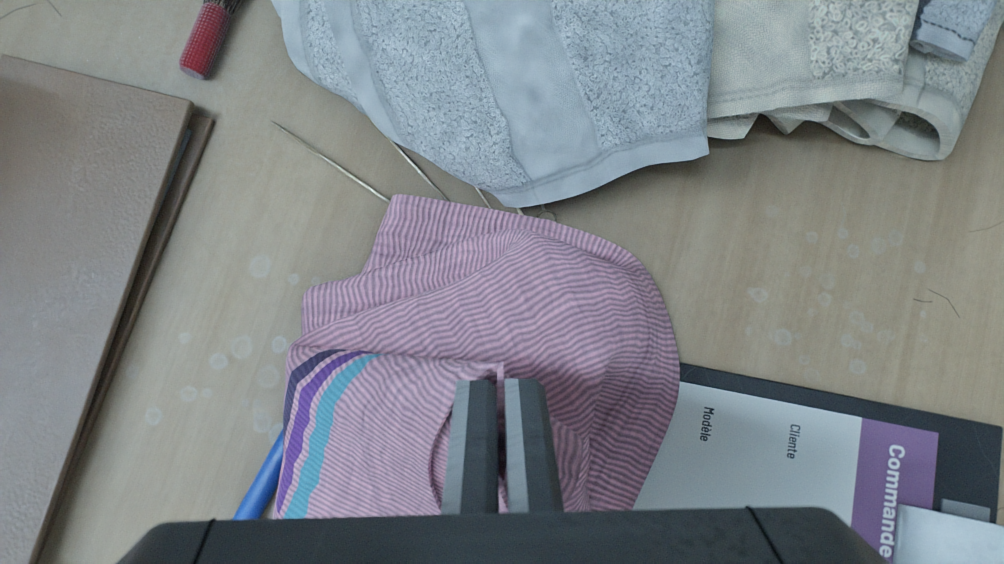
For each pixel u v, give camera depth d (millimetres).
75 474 264
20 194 268
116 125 273
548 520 91
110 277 262
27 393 255
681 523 90
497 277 237
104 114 273
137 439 266
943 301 278
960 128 271
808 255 280
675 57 230
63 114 273
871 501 261
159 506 262
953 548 252
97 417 267
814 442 265
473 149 254
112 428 267
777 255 280
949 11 245
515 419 137
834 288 278
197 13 296
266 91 290
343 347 253
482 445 128
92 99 274
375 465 218
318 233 280
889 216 283
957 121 266
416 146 263
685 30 225
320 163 285
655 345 258
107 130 272
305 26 264
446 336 238
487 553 86
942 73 263
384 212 282
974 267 280
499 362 165
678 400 267
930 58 263
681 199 284
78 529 260
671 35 227
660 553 86
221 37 288
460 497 113
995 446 265
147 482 263
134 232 265
